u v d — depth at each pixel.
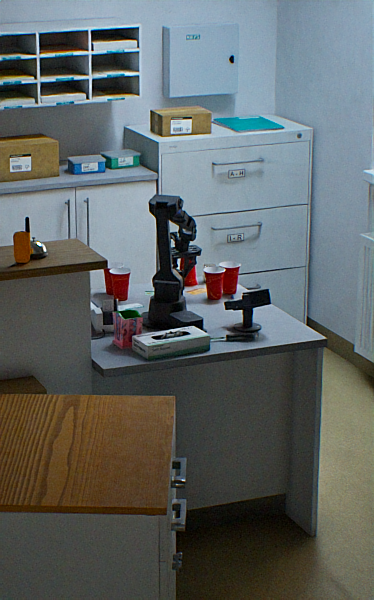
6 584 3.682
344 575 4.871
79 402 4.263
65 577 3.661
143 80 6.992
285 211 6.944
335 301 6.912
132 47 6.590
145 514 3.587
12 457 3.890
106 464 3.834
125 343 4.844
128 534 3.608
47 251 4.655
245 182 6.828
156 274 5.048
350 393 6.464
